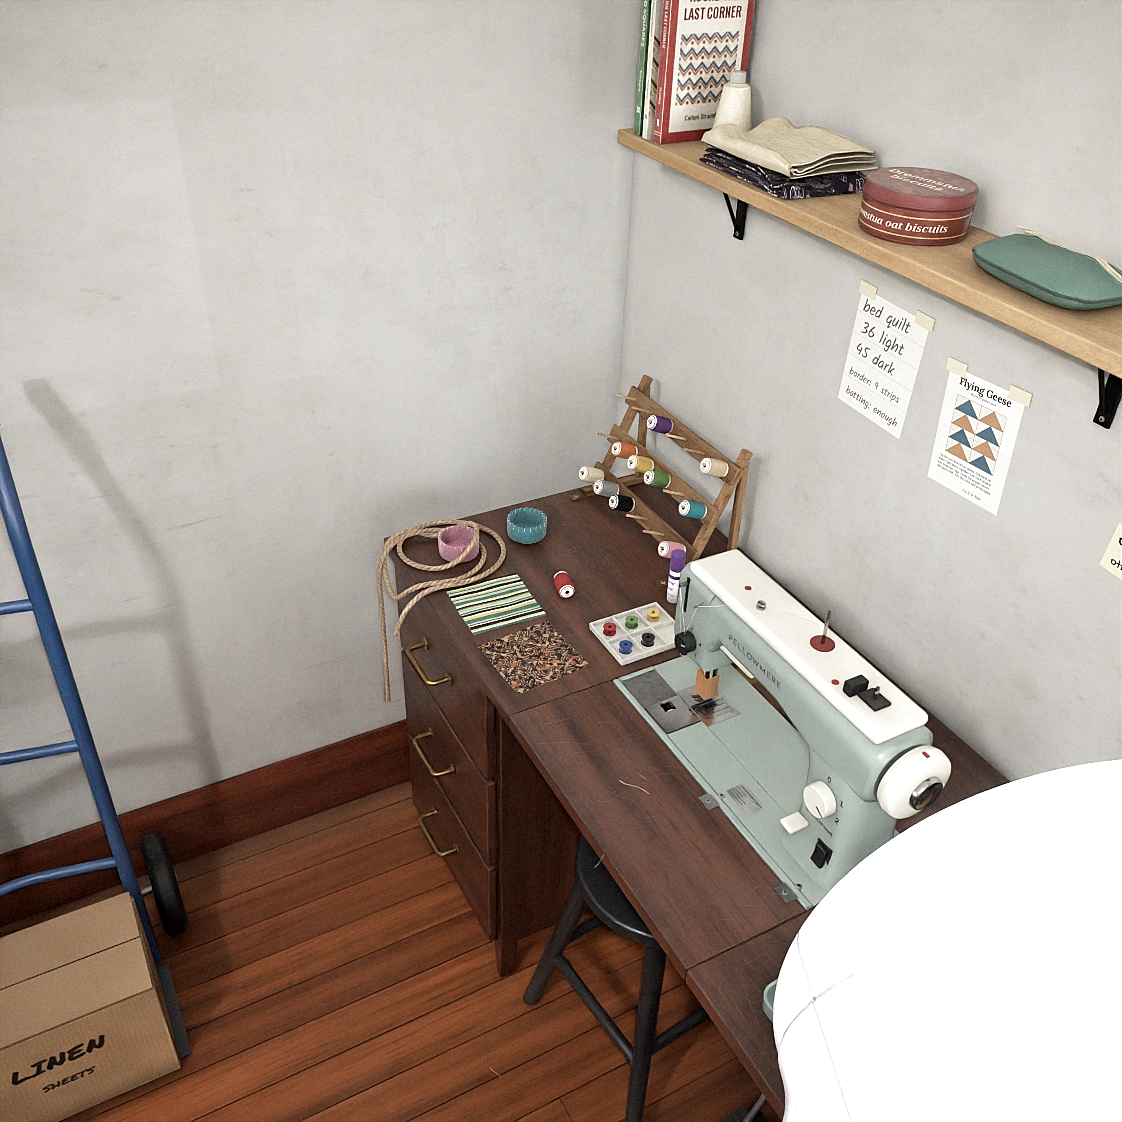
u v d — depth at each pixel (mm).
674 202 1793
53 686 1861
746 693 1550
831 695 1191
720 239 1707
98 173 1476
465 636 1636
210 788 2145
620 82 1783
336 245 1693
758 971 1176
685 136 1534
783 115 1505
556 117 1760
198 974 1989
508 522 1845
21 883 1780
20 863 2007
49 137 1425
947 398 1368
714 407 1843
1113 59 1064
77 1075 1717
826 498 1636
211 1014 1924
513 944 1953
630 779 1405
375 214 1698
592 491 1981
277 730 2162
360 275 1739
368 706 2249
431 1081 1836
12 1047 1615
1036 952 183
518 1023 1929
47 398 1601
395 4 1548
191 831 2165
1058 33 1108
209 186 1555
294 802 2263
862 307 1461
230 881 2162
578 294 1963
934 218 1171
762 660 1290
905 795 1135
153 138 1486
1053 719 1348
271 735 2161
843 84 1390
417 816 2317
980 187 1242
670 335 1908
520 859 1825
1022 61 1153
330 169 1626
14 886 1776
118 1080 1772
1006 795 209
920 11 1254
